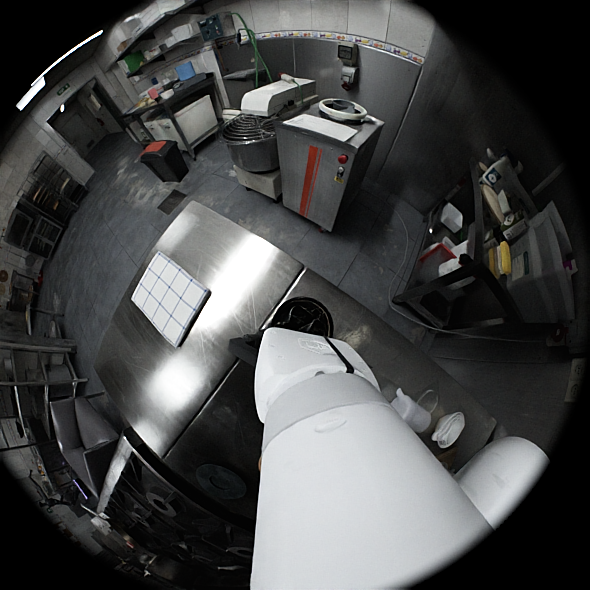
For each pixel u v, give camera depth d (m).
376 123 0.606
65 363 1.126
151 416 0.368
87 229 1.770
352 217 1.334
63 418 0.558
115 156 2.289
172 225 0.487
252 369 0.379
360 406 0.059
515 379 0.233
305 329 0.254
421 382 0.328
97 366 0.415
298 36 0.364
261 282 0.419
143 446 0.359
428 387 0.321
